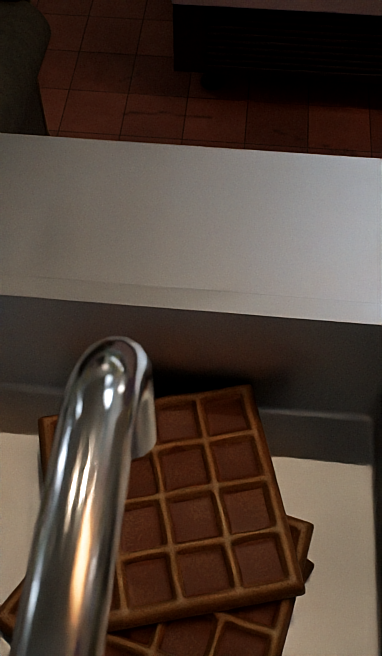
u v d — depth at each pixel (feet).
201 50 5.924
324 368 1.888
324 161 1.970
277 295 1.738
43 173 1.949
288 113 6.328
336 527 1.909
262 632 1.679
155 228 1.851
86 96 6.443
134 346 0.744
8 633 1.740
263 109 6.354
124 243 1.826
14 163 1.968
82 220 1.865
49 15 7.031
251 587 1.679
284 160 1.972
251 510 1.794
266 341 1.809
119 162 1.969
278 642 1.668
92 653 0.554
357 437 2.040
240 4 5.457
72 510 0.595
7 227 1.854
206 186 1.924
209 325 1.775
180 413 1.929
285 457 2.010
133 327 1.814
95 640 0.559
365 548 1.881
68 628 0.550
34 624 0.552
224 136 6.185
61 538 0.583
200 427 1.889
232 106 6.374
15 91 3.848
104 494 0.608
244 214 1.874
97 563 0.582
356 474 1.984
